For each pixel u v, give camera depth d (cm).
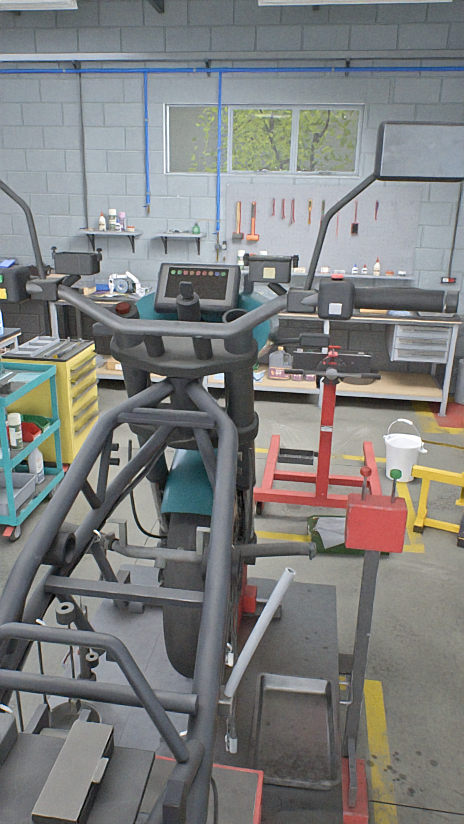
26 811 52.5
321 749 146.1
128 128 565.8
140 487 400.6
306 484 409.5
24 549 86.6
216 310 122.2
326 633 184.8
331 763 142.1
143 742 147.2
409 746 217.2
